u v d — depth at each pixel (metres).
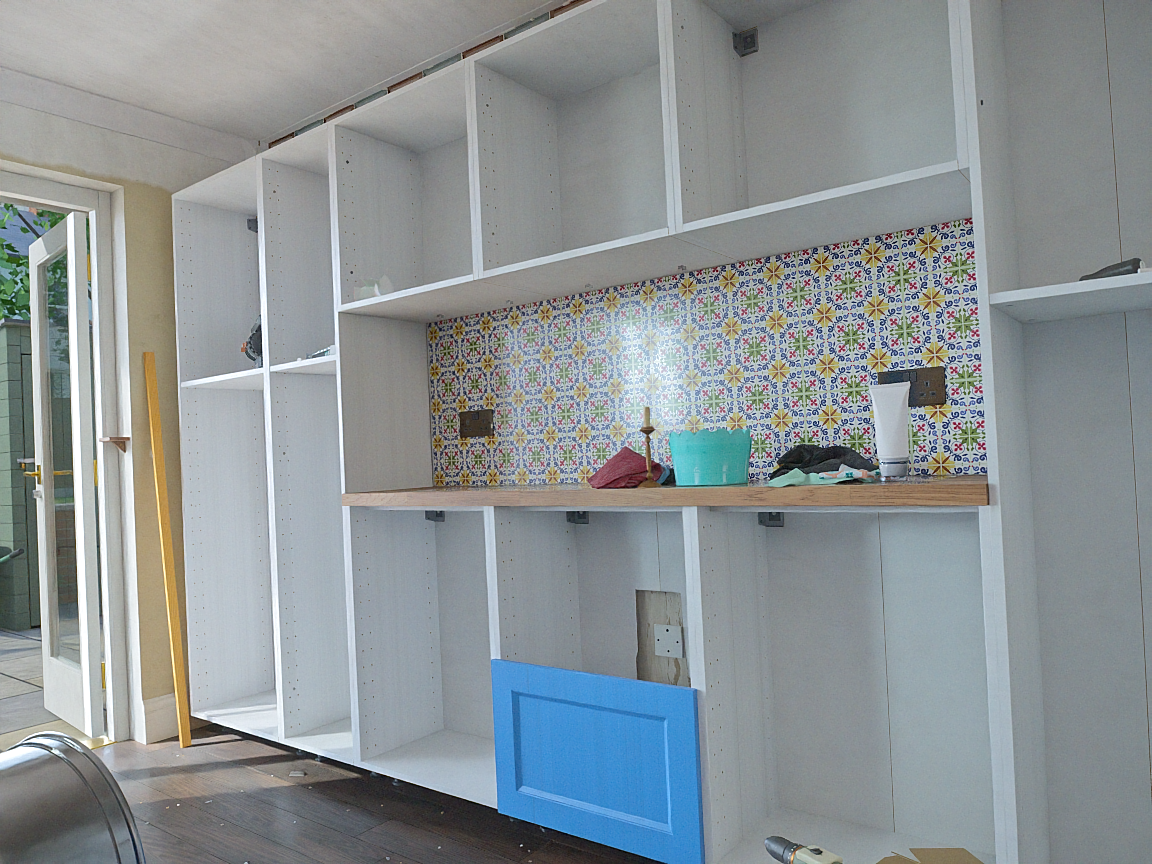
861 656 1.927
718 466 1.844
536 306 2.536
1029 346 1.707
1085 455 1.649
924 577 1.840
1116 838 1.622
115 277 3.141
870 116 1.899
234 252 3.341
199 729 3.197
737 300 2.128
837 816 1.966
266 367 2.780
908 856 1.761
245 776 2.683
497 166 2.234
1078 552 1.658
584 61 2.212
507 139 2.273
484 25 2.622
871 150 1.898
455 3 2.487
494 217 2.214
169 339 3.209
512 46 2.113
